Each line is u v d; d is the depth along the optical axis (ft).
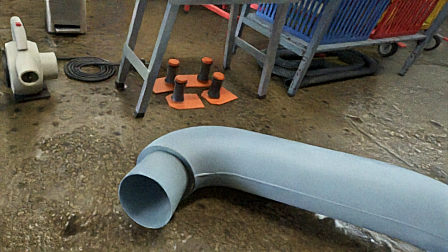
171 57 4.824
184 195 2.427
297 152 2.424
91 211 2.367
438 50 6.964
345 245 2.505
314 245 2.449
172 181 2.103
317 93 4.551
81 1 4.687
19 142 2.841
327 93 4.598
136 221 2.206
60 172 2.622
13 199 2.368
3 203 2.334
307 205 2.389
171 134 2.494
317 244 2.461
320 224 2.621
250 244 2.354
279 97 4.282
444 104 4.843
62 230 2.214
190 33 5.829
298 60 5.087
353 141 3.682
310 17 4.394
